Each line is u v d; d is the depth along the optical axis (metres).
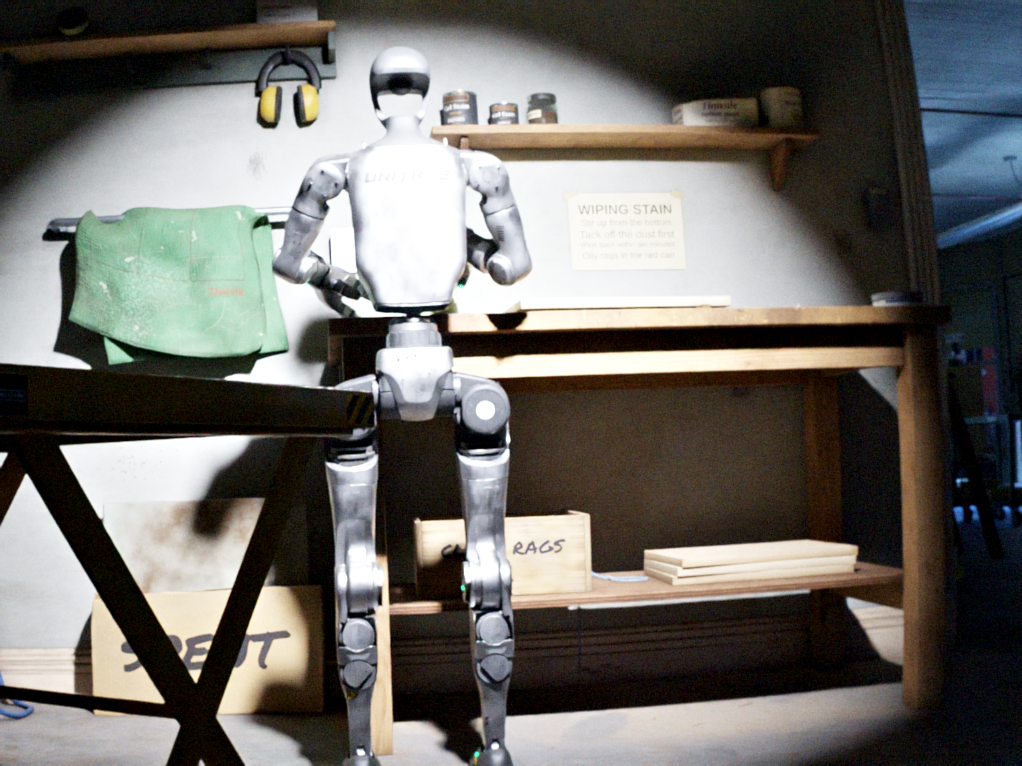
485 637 2.089
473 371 2.366
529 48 3.029
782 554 2.490
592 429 3.000
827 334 2.361
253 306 2.935
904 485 2.379
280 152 3.027
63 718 2.774
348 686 2.117
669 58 3.025
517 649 2.967
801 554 2.491
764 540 2.988
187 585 2.917
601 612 2.987
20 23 3.044
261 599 2.794
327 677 2.965
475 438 2.177
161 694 0.971
